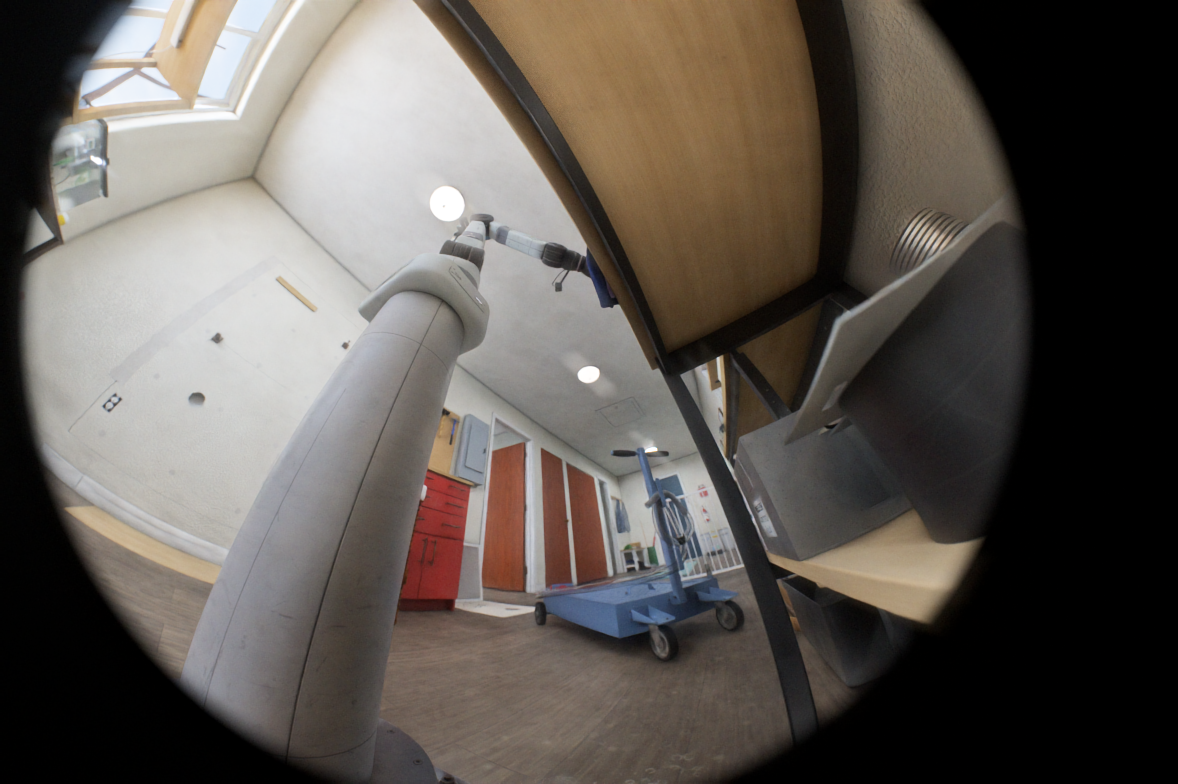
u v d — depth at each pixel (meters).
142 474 0.476
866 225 0.294
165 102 0.376
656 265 0.470
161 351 0.745
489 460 2.693
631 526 5.092
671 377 0.572
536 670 0.422
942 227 0.106
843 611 0.146
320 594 0.104
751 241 0.424
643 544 4.634
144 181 0.647
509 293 2.433
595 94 0.292
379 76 1.249
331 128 1.430
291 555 0.111
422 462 0.252
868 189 0.256
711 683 0.229
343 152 1.557
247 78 0.854
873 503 0.165
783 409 0.420
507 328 2.720
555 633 0.753
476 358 3.031
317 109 1.324
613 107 0.302
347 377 0.250
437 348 0.350
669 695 0.232
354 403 0.225
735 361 0.569
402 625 0.698
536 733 0.176
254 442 1.028
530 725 0.198
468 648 0.563
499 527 2.854
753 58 0.225
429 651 0.496
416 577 1.067
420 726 0.168
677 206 0.393
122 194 0.548
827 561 0.088
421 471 0.246
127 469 0.424
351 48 1.097
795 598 0.294
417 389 0.284
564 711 0.236
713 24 0.207
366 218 1.919
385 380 0.261
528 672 0.411
